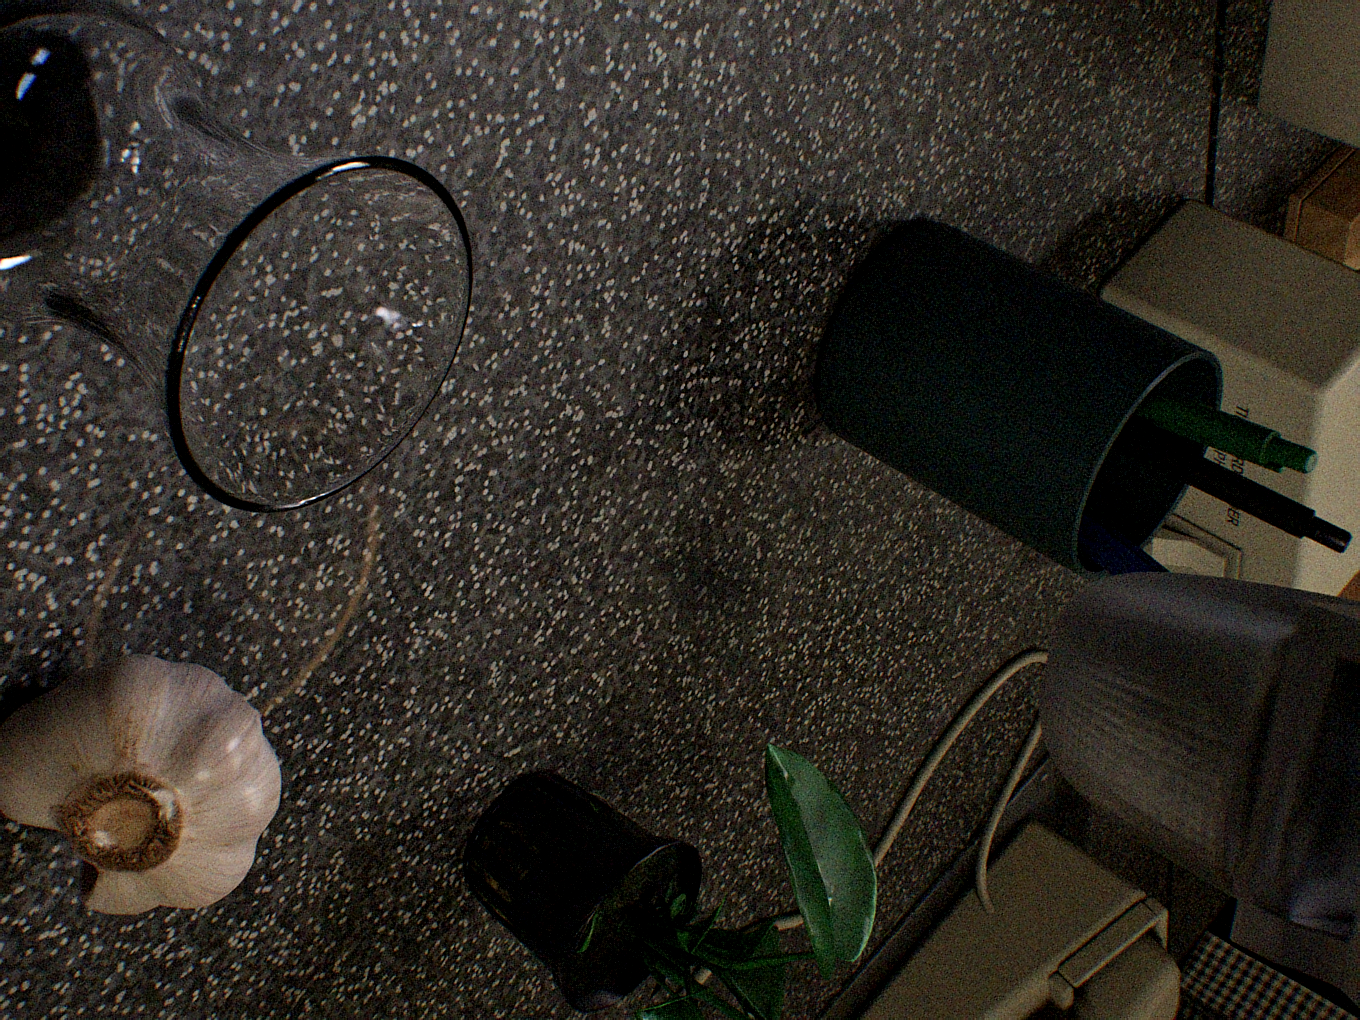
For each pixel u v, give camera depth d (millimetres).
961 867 925
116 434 438
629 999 746
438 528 535
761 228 580
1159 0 690
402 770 574
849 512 698
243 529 480
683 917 602
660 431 590
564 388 547
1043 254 714
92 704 432
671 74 519
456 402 516
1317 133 775
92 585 453
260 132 429
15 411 415
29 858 479
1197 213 768
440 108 464
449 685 571
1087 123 694
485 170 484
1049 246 715
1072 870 931
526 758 618
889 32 582
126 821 433
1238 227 761
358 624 529
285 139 434
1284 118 781
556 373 541
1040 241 708
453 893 623
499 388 526
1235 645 164
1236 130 783
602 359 553
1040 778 946
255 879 547
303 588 506
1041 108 666
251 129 426
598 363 553
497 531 554
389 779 571
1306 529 613
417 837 595
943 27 601
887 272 622
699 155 543
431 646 556
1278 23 758
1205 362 609
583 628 608
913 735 825
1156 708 169
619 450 579
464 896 629
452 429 520
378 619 534
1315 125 774
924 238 629
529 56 478
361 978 608
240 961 559
